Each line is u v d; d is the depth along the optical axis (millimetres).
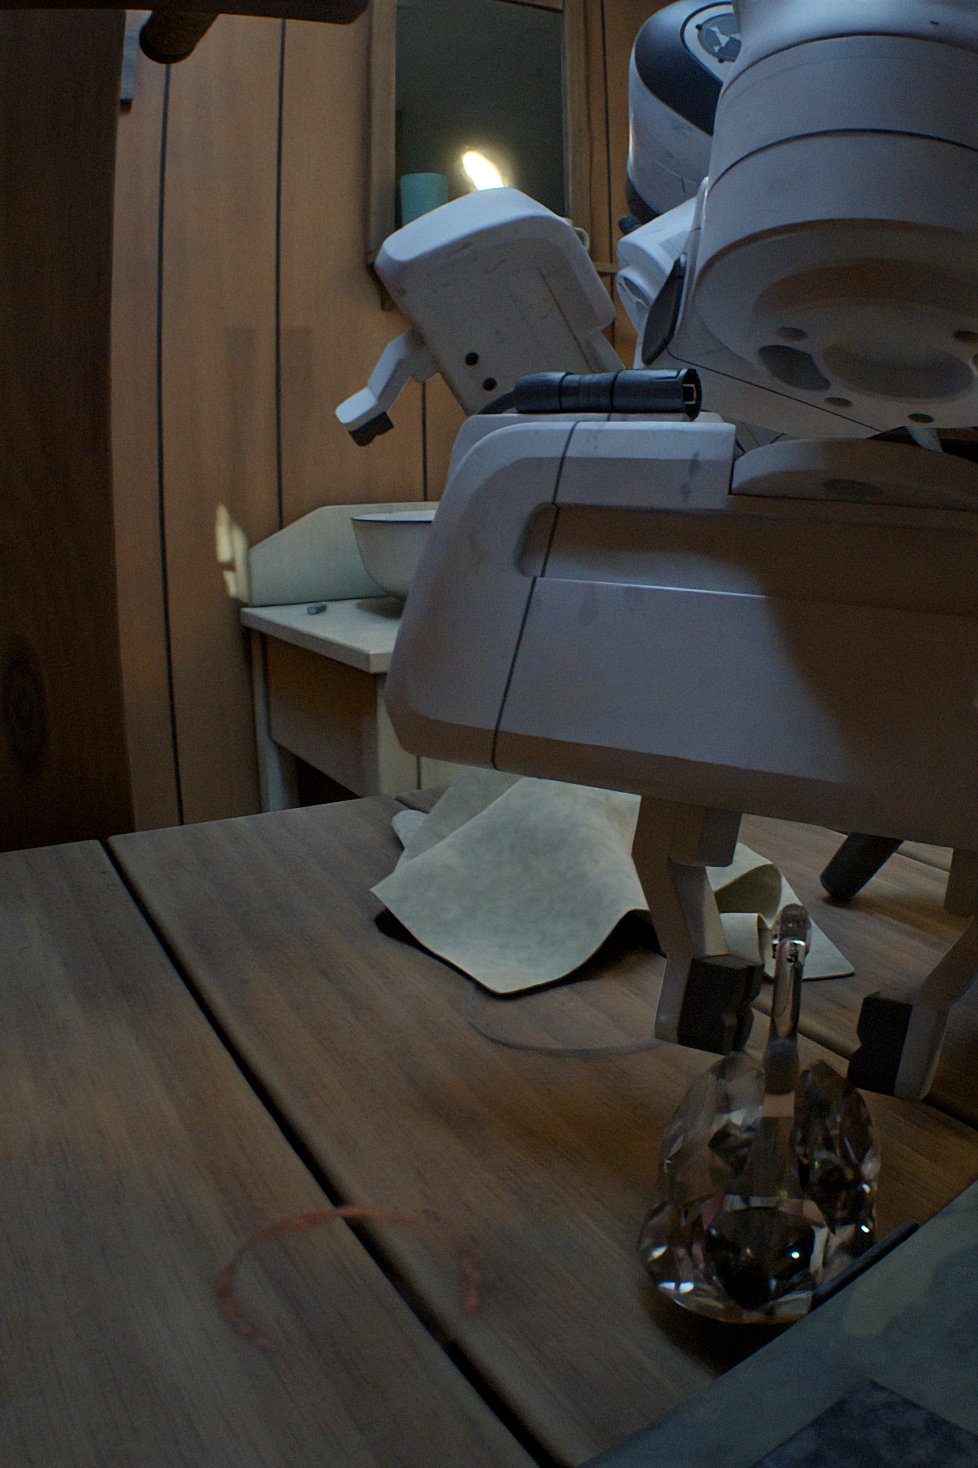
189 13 363
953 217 169
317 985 311
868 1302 103
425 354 444
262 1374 160
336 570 1418
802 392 235
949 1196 201
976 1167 210
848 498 195
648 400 236
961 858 184
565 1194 213
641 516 221
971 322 181
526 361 454
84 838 467
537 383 250
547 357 459
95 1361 158
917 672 186
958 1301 101
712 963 207
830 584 199
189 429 1316
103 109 407
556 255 420
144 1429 144
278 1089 255
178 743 1382
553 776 223
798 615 199
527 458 233
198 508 1341
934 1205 199
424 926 338
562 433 231
